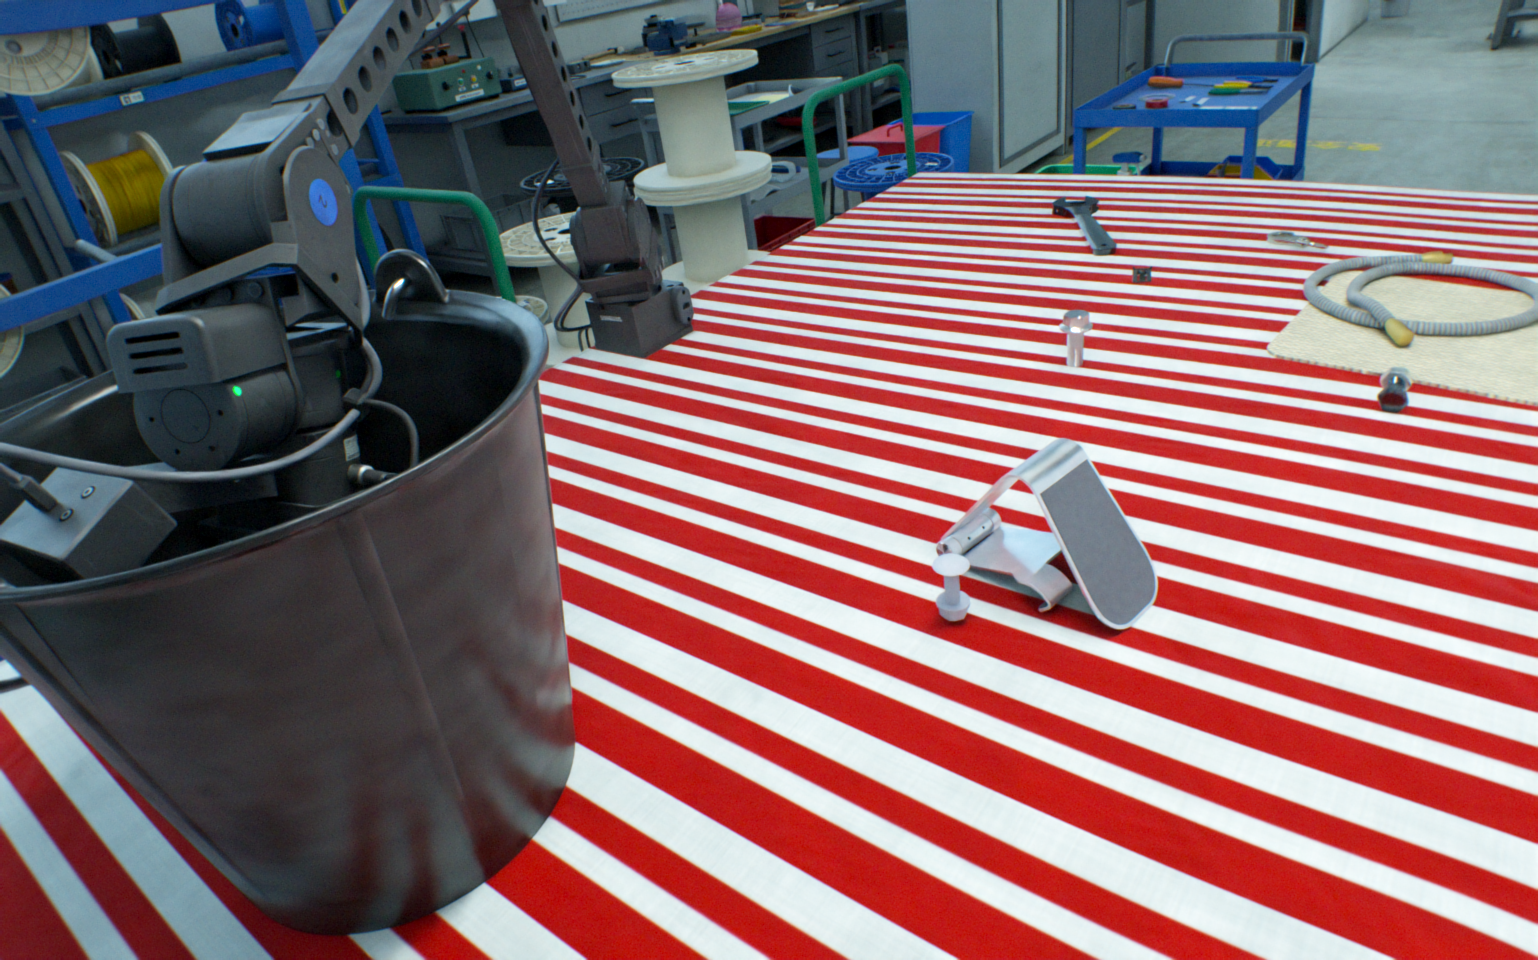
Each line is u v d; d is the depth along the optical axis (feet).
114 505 1.322
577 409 3.429
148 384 1.381
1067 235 4.368
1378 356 2.897
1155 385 2.960
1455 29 24.451
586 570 2.496
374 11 1.998
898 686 1.955
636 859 1.675
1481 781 1.553
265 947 1.609
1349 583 2.039
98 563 1.309
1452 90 18.368
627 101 15.581
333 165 1.614
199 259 1.562
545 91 3.079
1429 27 25.241
